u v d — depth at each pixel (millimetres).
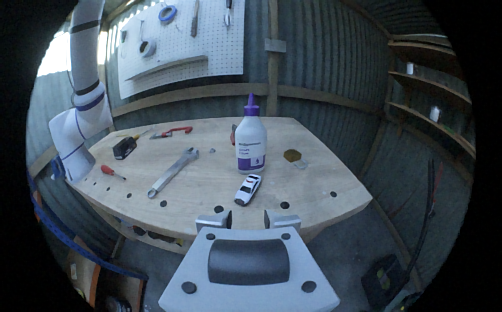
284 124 596
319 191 233
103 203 129
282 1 375
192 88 610
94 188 147
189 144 407
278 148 392
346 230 764
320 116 827
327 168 300
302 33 507
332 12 373
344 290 266
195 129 530
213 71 539
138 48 326
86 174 171
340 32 468
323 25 460
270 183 262
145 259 456
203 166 306
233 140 408
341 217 182
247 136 238
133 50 350
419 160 360
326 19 421
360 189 216
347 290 253
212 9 337
